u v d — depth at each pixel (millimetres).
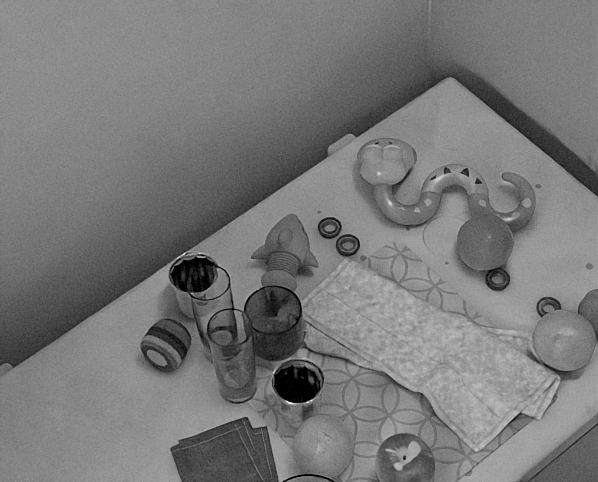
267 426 1849
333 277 1971
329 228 2033
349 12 2102
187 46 1899
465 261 1955
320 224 2030
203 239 2232
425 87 2389
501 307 1946
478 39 2178
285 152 2230
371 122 2348
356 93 2259
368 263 1992
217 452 1824
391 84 2313
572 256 1993
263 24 1980
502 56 2150
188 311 1927
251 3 1932
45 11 1677
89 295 2119
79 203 1960
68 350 1926
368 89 2276
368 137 2130
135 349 1924
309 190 2074
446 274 1981
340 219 2042
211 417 1859
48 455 1833
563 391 1867
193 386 1887
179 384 1890
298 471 1810
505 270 1982
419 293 1960
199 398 1876
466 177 2026
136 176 2008
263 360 1904
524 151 2106
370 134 2133
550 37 2022
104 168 1947
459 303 1949
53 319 2096
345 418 1850
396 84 2324
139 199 2049
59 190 1912
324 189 2074
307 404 1789
